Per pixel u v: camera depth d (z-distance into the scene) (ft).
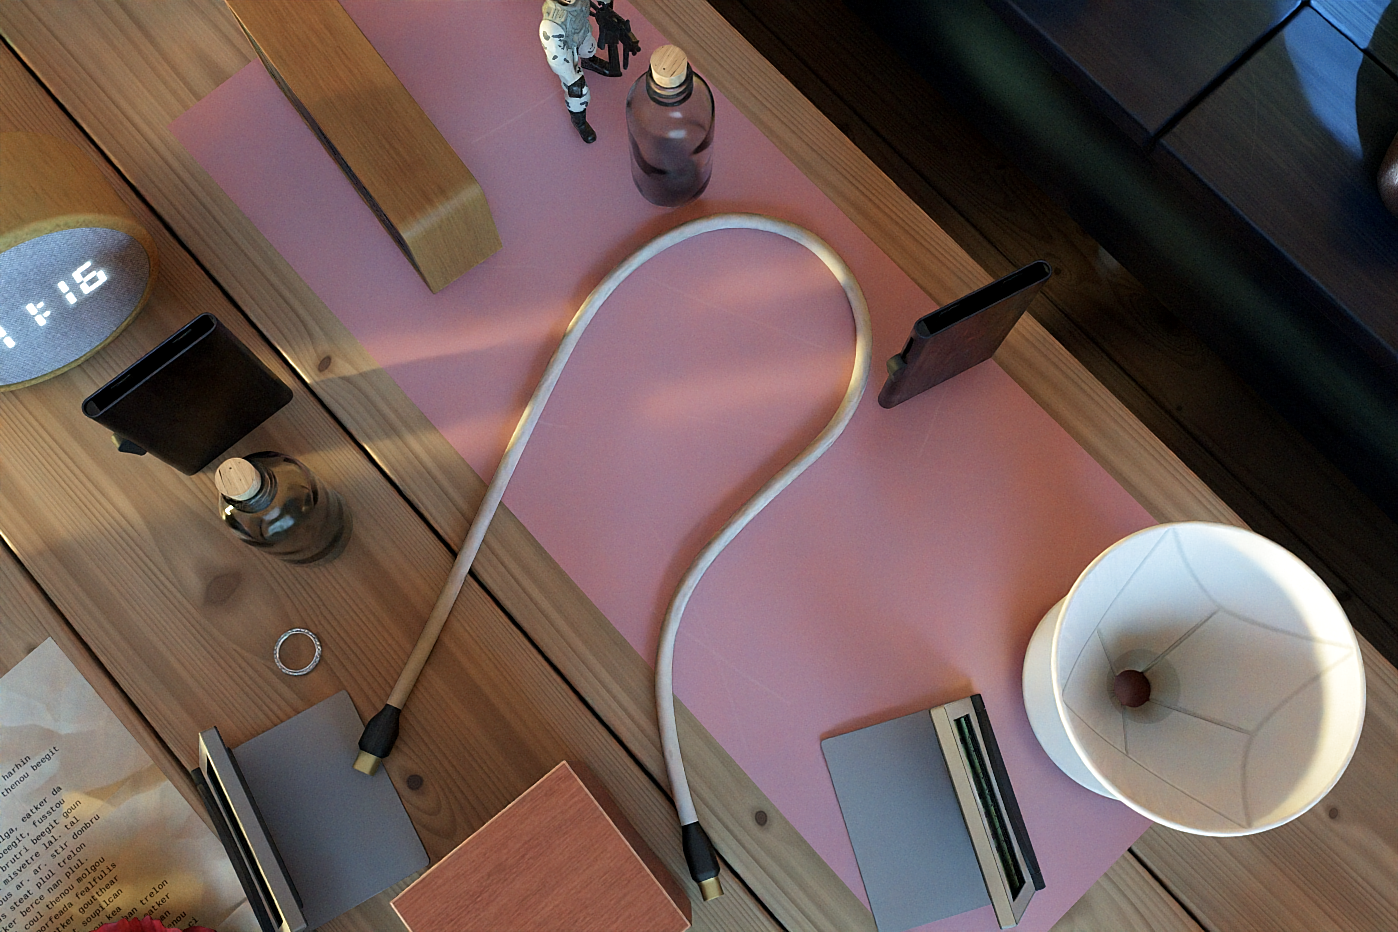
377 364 1.942
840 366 1.940
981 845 1.561
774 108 2.046
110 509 1.888
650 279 1.973
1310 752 1.534
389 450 1.910
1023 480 1.898
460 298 1.965
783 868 1.768
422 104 2.043
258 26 1.817
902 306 1.963
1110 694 1.748
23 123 2.037
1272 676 1.618
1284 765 1.546
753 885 1.764
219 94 2.047
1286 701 1.595
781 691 1.823
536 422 1.904
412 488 1.896
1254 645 1.637
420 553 1.873
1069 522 1.883
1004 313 1.695
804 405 1.925
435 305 1.962
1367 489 3.726
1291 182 3.089
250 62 2.061
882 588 1.859
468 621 1.849
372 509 1.888
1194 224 3.493
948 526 1.881
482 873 1.510
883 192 2.011
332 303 1.963
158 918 1.750
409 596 1.858
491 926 1.496
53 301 1.774
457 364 1.939
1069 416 1.924
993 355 1.947
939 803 1.777
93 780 1.794
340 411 1.924
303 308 1.963
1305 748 1.542
